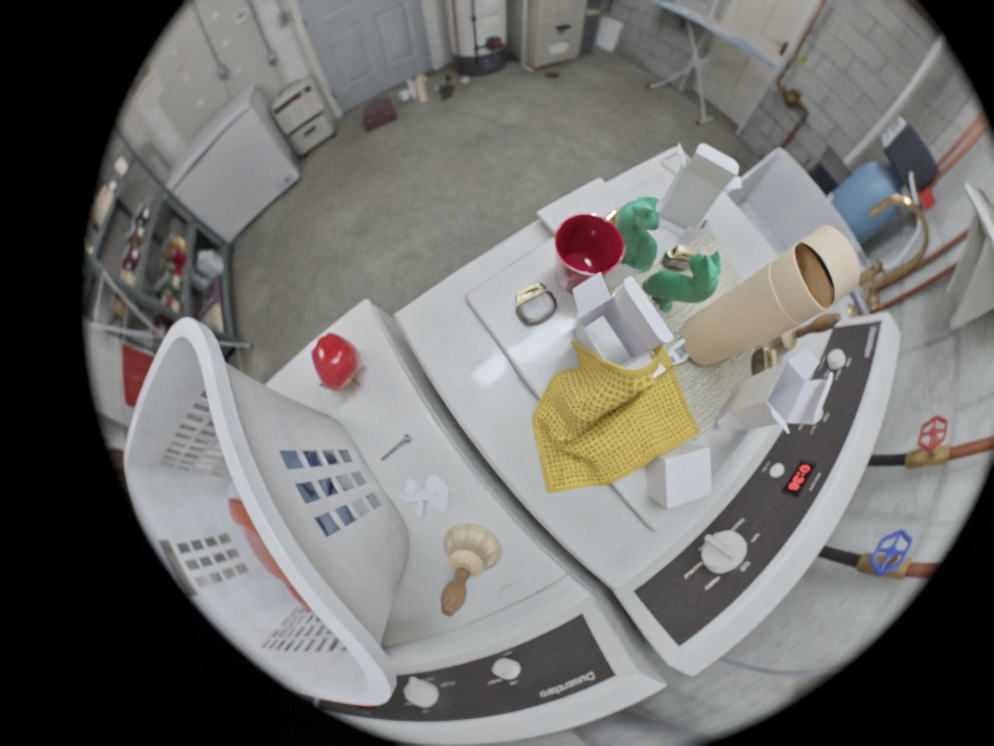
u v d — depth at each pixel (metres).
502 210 1.571
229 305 1.103
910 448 0.166
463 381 0.384
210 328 0.844
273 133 1.183
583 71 2.235
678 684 0.116
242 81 0.850
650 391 0.378
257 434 0.140
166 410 0.100
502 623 0.246
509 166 1.694
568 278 0.367
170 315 0.531
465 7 1.425
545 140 1.804
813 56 1.018
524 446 0.360
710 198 0.371
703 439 0.360
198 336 0.111
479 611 0.253
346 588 0.105
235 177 1.064
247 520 0.192
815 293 0.245
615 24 2.199
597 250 0.411
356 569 0.136
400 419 0.355
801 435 0.314
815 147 1.517
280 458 0.153
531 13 1.650
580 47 2.263
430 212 1.537
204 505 0.150
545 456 0.355
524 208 1.586
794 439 0.319
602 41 2.460
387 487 0.316
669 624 0.177
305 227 1.452
